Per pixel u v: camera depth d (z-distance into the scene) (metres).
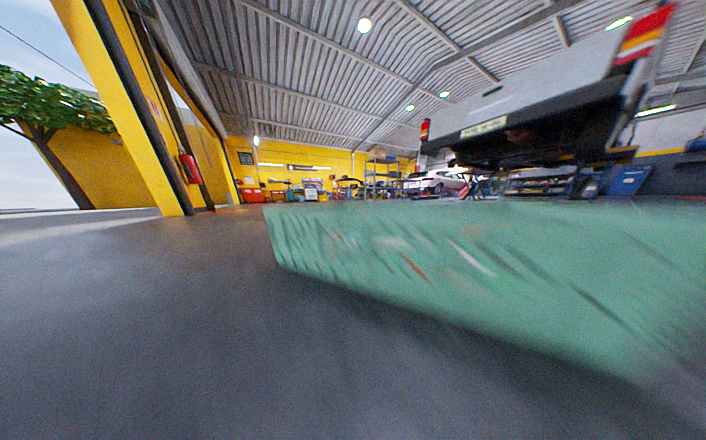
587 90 1.135
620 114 1.349
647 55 0.968
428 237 0.202
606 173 2.155
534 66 1.333
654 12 0.921
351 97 6.121
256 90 5.267
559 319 0.163
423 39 4.277
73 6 1.262
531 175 5.018
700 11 3.073
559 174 4.254
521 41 4.072
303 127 7.474
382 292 0.273
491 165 3.264
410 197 4.557
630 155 2.190
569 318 0.159
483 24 3.706
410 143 10.565
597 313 0.148
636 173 3.488
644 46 0.963
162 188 1.826
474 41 4.202
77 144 5.339
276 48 4.188
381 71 5.091
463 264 0.193
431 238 0.201
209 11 3.358
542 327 0.177
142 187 6.368
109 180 5.906
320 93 5.717
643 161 3.530
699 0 2.899
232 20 3.514
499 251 0.169
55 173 5.306
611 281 0.136
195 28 3.563
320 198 7.727
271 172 8.484
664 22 0.907
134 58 1.782
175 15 3.351
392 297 0.266
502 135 2.175
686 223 0.108
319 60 4.613
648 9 3.106
